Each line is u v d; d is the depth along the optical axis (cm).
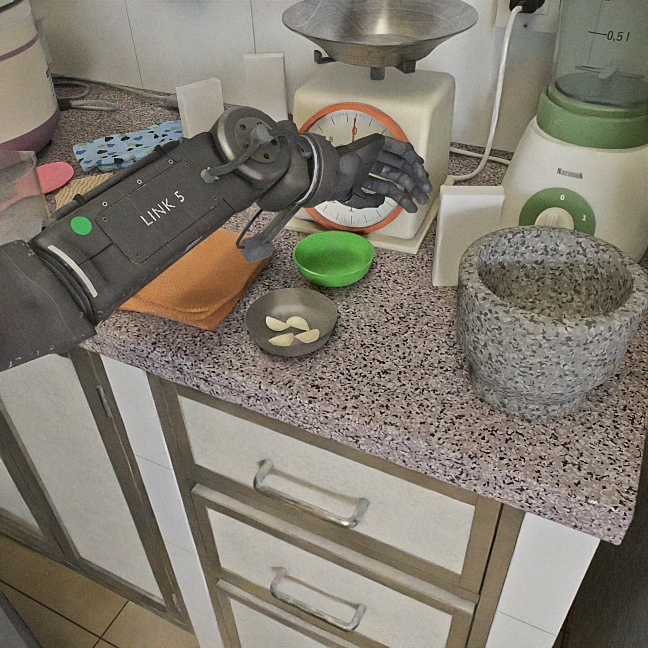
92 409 81.1
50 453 98.4
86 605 129.2
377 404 55.5
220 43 104.3
